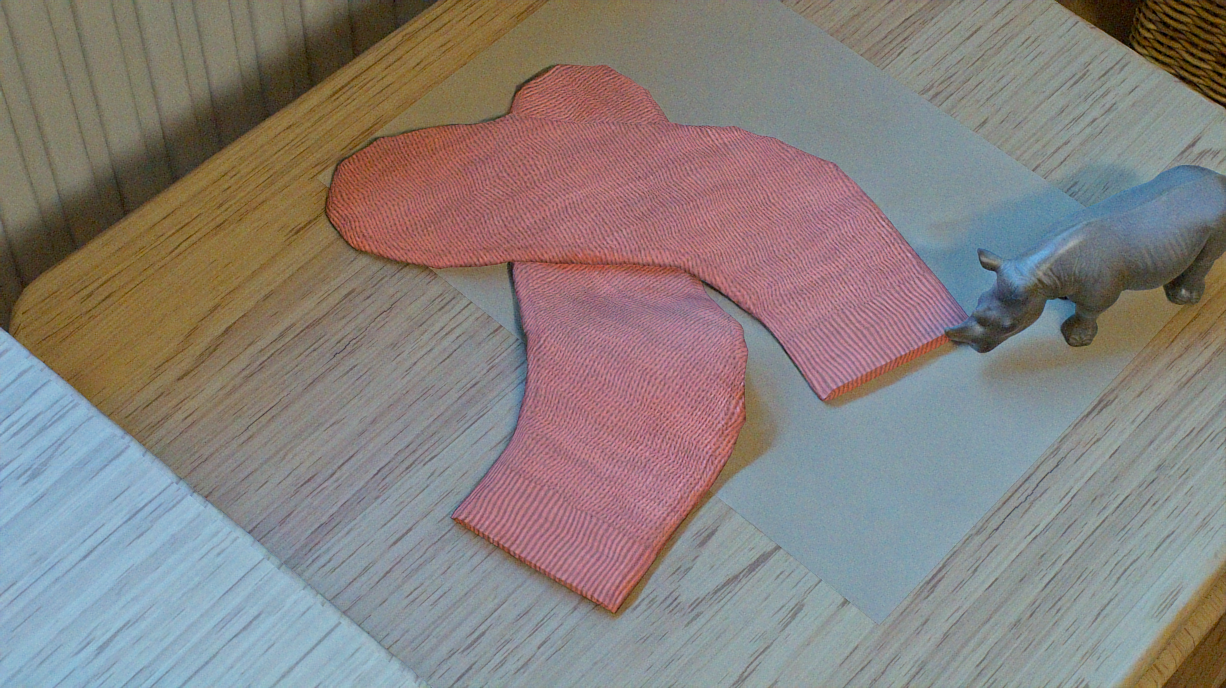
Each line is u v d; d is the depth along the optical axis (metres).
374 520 0.781
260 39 1.096
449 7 0.927
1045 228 0.868
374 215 0.850
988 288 0.850
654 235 0.839
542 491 0.780
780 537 0.782
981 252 0.798
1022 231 0.867
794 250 0.847
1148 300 0.849
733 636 0.759
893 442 0.807
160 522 0.499
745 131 0.880
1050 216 0.872
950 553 0.781
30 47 0.955
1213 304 0.849
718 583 0.771
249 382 0.813
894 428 0.811
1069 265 0.794
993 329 0.806
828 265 0.843
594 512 0.776
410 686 0.477
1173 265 0.808
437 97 0.897
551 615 0.761
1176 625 0.772
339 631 0.484
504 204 0.847
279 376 0.815
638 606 0.764
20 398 0.517
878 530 0.785
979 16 0.934
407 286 0.841
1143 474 0.803
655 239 0.838
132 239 0.850
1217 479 0.803
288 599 0.489
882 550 0.780
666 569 0.773
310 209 0.862
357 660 0.480
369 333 0.828
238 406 0.807
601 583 0.760
